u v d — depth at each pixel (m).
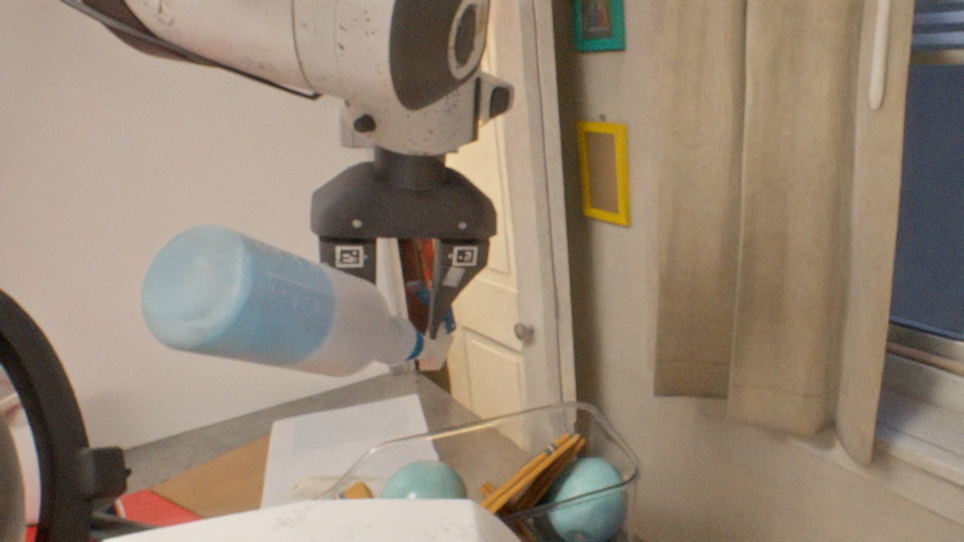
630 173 1.232
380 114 0.441
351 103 0.449
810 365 0.898
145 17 0.327
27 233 0.879
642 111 1.170
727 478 1.220
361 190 0.488
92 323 0.936
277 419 1.071
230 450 0.985
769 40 0.795
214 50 0.338
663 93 0.906
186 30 0.329
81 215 0.904
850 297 0.881
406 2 0.322
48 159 0.875
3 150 0.854
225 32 0.327
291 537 0.167
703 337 1.018
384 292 1.188
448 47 0.347
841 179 0.832
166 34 0.334
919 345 1.043
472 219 0.534
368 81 0.340
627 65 1.173
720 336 1.006
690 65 0.901
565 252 1.197
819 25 0.774
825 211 0.833
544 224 1.156
